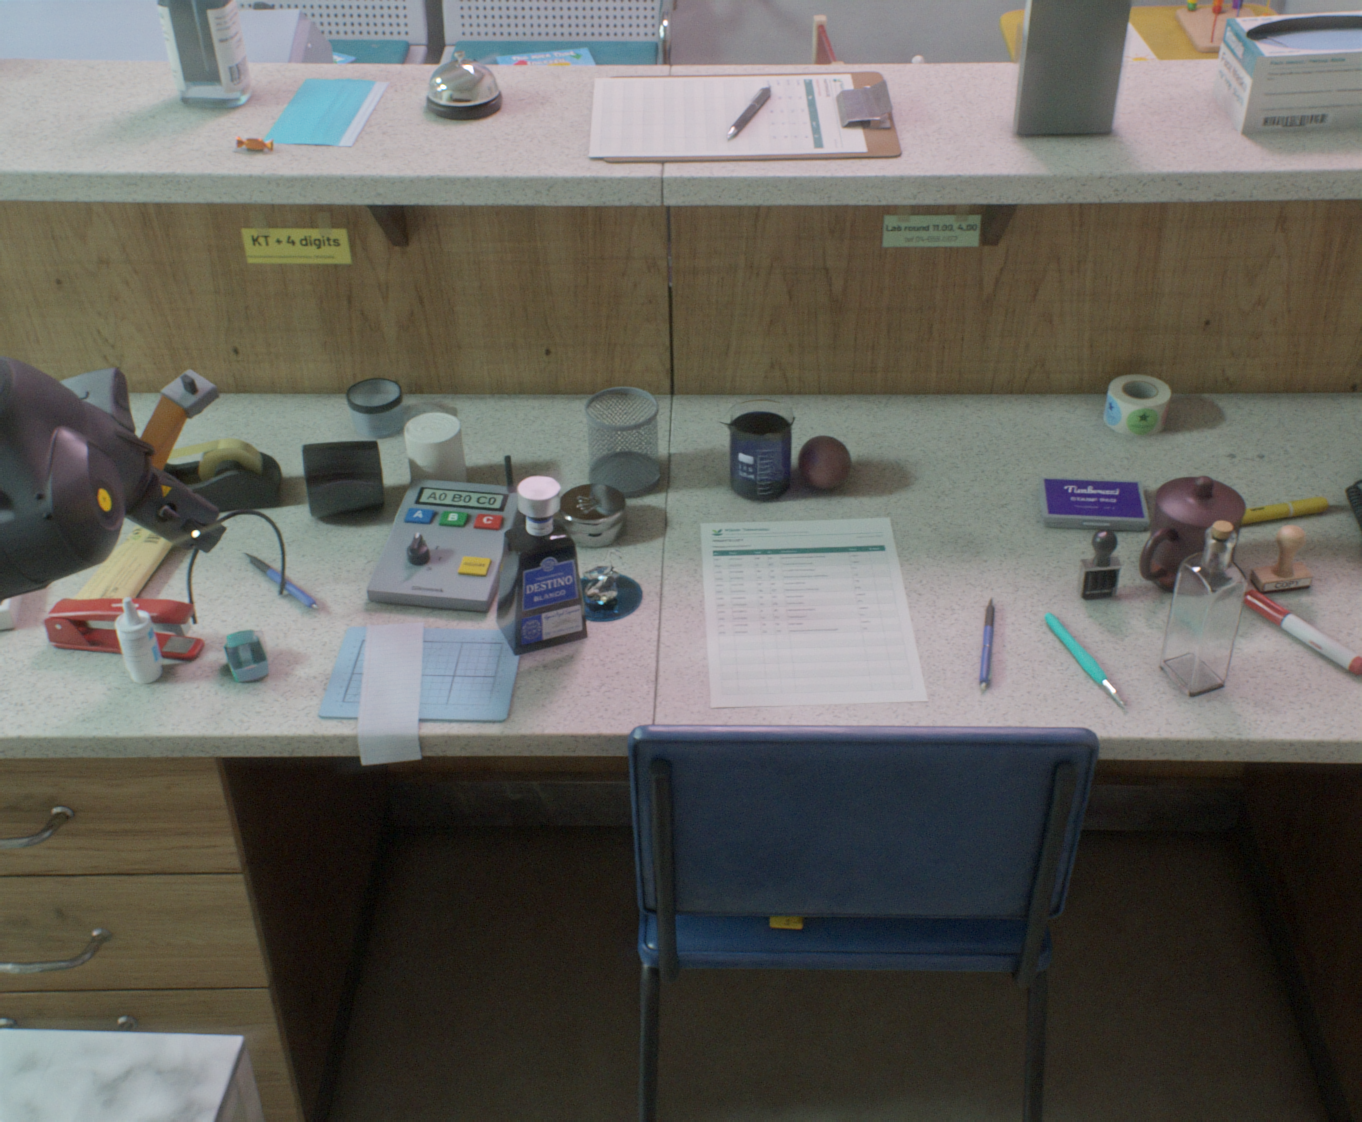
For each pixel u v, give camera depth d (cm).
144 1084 151.4
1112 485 191.6
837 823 160.1
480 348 207.4
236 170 182.1
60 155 184.9
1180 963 233.1
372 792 238.6
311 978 206.0
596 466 197.9
